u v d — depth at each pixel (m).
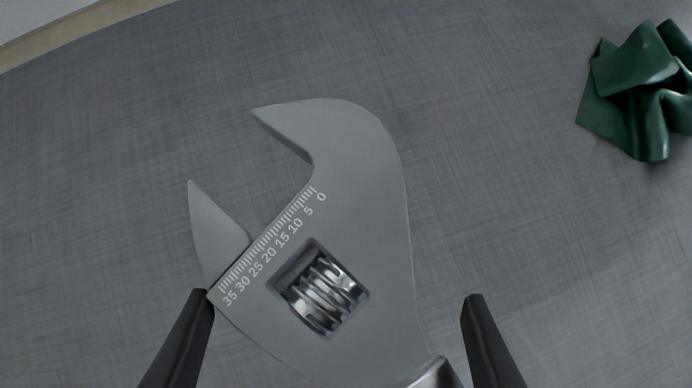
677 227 0.372
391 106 0.401
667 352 0.336
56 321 0.338
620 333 0.342
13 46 0.426
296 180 0.379
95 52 0.419
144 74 0.410
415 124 0.396
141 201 0.372
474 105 0.404
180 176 0.379
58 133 0.391
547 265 0.361
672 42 0.388
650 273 0.358
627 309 0.349
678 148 0.398
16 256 0.353
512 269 0.359
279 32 0.424
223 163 0.383
